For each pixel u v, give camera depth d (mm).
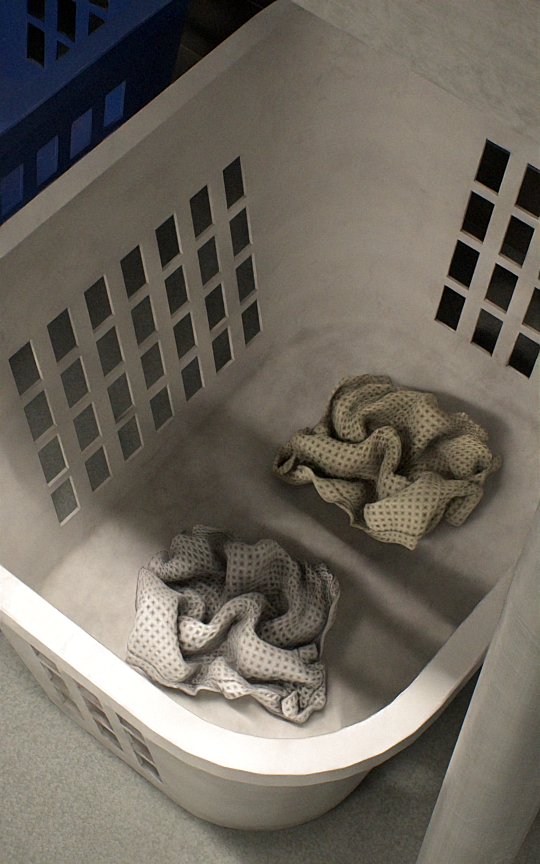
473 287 1216
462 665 824
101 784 1096
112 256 1044
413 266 1242
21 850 1070
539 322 1316
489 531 1206
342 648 1151
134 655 1094
